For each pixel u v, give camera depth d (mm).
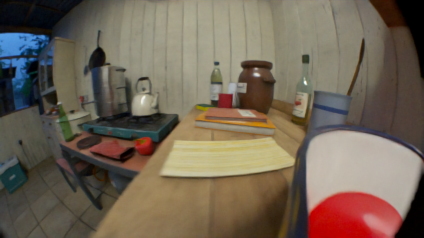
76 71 883
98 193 795
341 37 156
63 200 523
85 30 724
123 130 535
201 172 157
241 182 144
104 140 538
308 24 292
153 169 172
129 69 824
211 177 160
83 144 431
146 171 165
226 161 184
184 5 628
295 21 370
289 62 521
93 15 665
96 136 547
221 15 631
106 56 804
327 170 63
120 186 747
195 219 93
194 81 804
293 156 187
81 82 916
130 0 621
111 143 438
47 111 719
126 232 67
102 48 736
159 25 695
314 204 54
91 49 792
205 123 357
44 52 549
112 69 577
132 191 122
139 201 109
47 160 917
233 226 83
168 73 806
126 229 70
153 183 142
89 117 785
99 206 629
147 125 589
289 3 351
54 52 543
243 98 545
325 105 192
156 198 117
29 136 645
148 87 853
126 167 355
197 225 86
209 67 763
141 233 71
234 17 624
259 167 160
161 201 114
